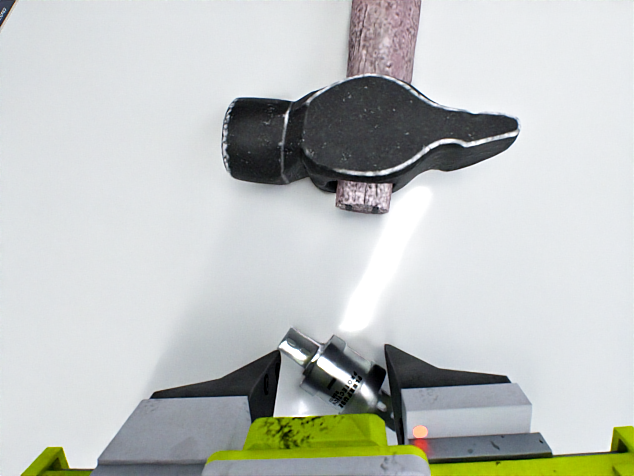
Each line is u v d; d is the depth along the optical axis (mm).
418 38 212
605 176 197
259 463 90
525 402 116
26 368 212
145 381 206
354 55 184
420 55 211
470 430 118
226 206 212
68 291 215
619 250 192
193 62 222
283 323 203
